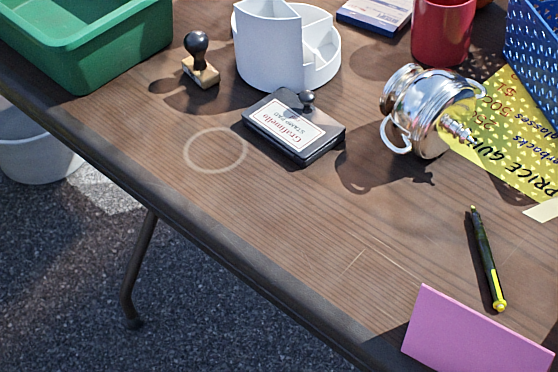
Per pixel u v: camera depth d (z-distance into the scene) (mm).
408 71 869
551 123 918
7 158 1857
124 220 1841
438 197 856
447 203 850
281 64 947
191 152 930
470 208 842
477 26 1060
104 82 1022
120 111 989
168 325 1635
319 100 977
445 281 781
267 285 806
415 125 832
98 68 998
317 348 1574
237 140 938
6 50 1097
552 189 852
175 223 892
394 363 723
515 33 957
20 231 1839
